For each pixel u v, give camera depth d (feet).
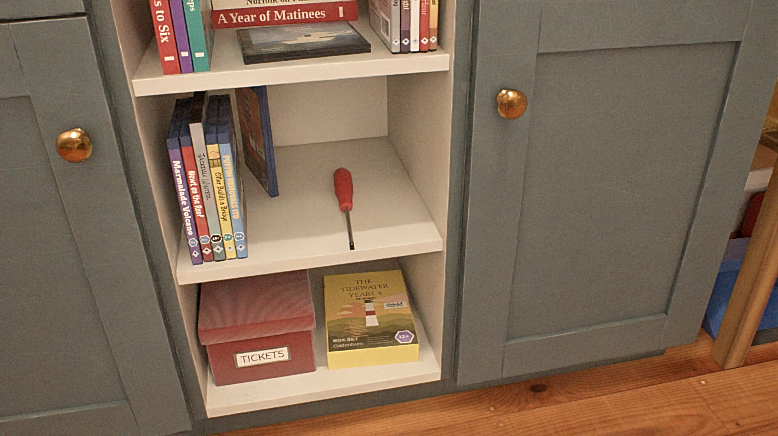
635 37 2.242
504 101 2.154
